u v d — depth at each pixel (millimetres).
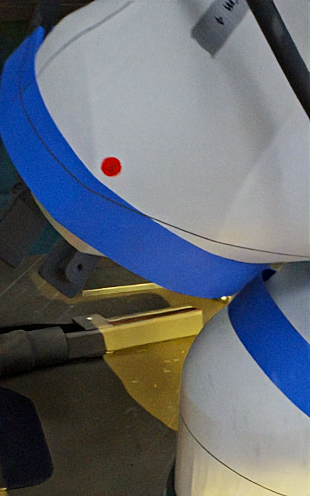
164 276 452
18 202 748
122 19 412
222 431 517
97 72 409
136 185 418
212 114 404
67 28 427
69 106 413
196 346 542
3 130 433
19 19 884
